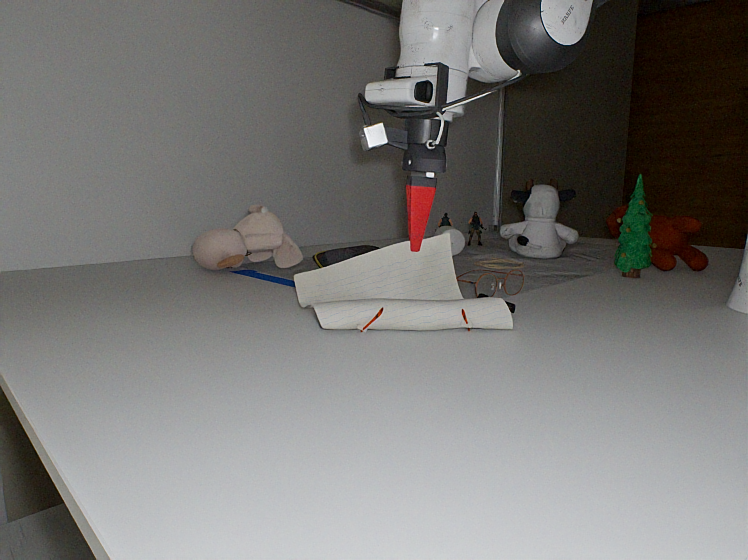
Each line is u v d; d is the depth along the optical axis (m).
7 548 0.933
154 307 0.701
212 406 0.382
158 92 1.150
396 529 0.244
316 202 1.509
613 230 1.239
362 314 0.566
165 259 1.185
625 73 3.359
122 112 1.102
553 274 1.020
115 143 1.101
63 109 1.022
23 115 0.976
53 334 0.564
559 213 2.926
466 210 2.046
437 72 0.553
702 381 0.442
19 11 0.948
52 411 0.368
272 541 0.235
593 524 0.249
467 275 0.996
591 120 3.075
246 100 1.307
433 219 1.905
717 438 0.337
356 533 0.241
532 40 0.513
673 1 3.925
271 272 1.007
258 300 0.753
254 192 1.359
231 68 1.267
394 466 0.301
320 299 0.657
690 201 4.140
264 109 1.347
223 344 0.536
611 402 0.396
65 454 0.308
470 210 2.065
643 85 4.298
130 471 0.291
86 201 1.075
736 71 3.811
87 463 0.299
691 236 4.163
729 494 0.273
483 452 0.318
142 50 1.114
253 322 0.628
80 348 0.516
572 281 0.946
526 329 0.608
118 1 1.067
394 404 0.390
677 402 0.397
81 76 1.037
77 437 0.330
